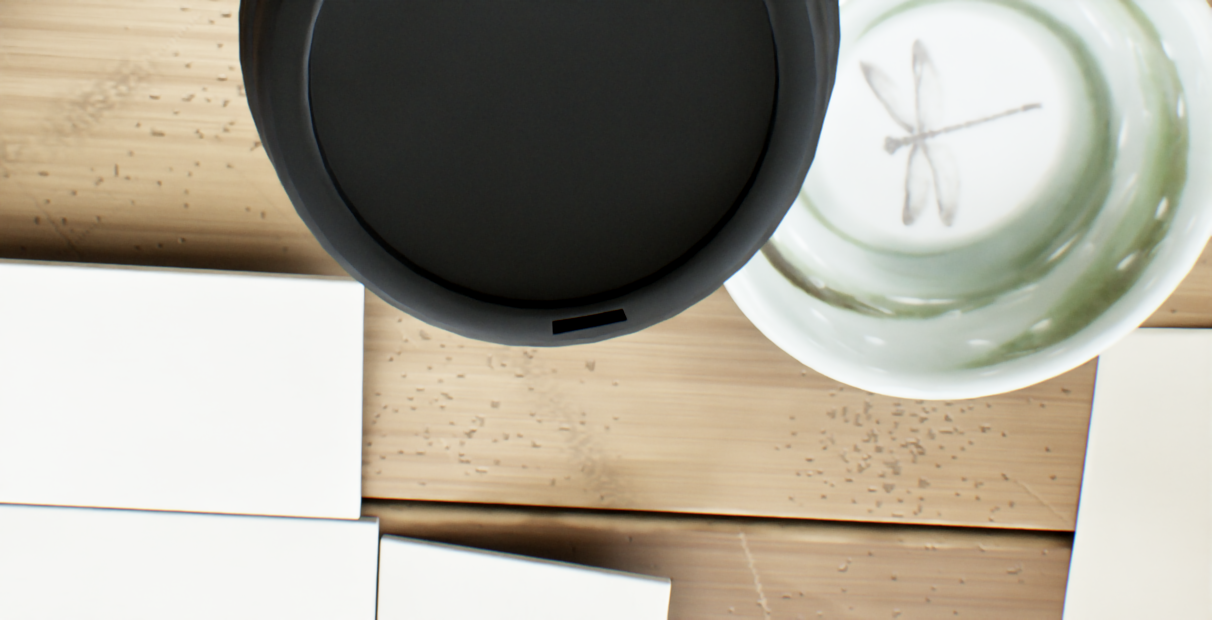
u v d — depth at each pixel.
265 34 0.126
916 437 0.263
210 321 0.242
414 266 0.132
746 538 0.269
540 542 0.269
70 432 0.254
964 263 0.241
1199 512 0.268
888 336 0.238
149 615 0.270
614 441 0.262
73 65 0.238
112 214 0.247
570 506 0.268
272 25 0.125
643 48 0.127
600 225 0.131
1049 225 0.239
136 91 0.240
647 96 0.128
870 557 0.271
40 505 0.263
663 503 0.267
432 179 0.130
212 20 0.236
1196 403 0.261
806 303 0.235
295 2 0.124
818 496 0.267
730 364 0.258
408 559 0.266
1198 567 0.272
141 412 0.252
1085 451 0.264
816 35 0.125
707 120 0.129
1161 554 0.271
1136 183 0.233
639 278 0.133
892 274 0.241
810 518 0.272
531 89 0.128
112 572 0.267
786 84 0.126
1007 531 0.272
